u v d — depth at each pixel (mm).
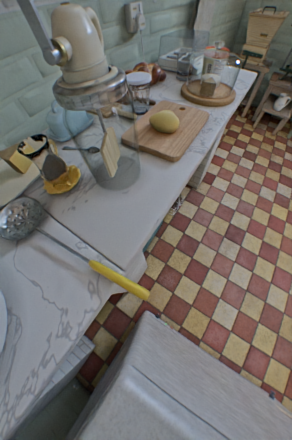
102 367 835
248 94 1978
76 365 652
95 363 846
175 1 631
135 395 196
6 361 209
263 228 1182
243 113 1868
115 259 279
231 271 1050
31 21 108
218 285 1012
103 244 293
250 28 1215
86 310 242
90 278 265
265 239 1139
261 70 1410
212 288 1006
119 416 183
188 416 199
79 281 263
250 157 1558
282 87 1419
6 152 353
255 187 1373
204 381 385
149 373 268
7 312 243
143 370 266
